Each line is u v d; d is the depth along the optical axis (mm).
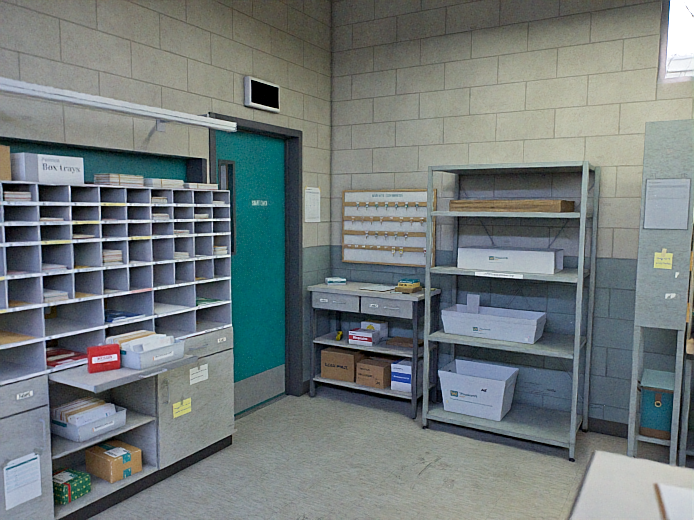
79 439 2670
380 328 4434
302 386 4572
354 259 4708
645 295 2956
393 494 3004
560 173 3840
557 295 3915
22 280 2500
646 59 3526
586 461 3415
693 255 3278
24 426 2387
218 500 2930
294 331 4509
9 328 2587
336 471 3262
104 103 2467
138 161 3258
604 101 3666
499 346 3580
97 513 2790
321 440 3695
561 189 3845
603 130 3683
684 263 2854
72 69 2736
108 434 2774
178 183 3124
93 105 2432
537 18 3835
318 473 3235
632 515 1239
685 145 2811
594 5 3651
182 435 3165
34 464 2433
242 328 4094
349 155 4670
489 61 4023
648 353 3654
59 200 2559
